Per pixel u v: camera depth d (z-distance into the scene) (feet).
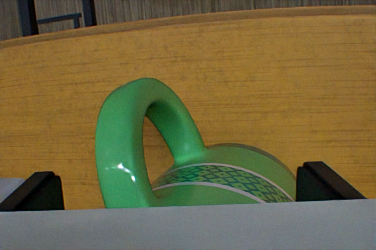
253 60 0.633
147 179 0.419
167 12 3.554
